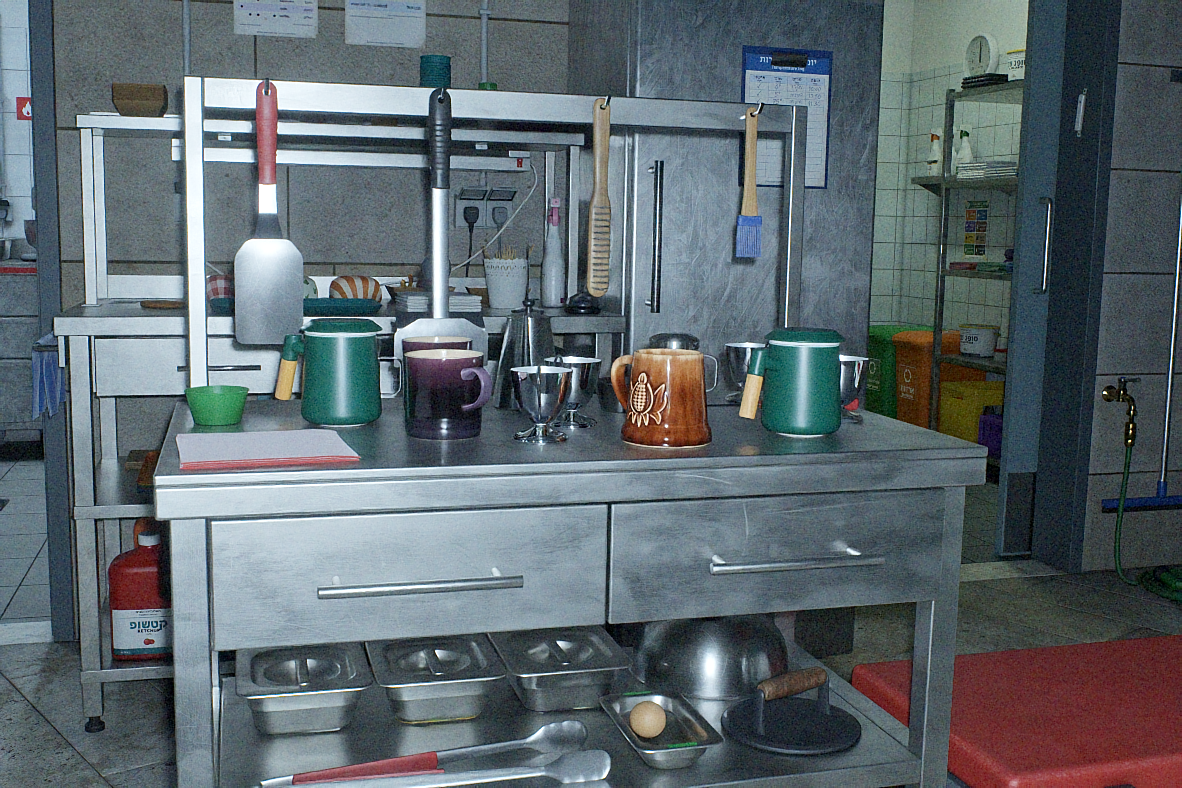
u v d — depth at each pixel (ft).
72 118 10.060
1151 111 12.895
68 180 10.116
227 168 10.448
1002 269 18.044
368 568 4.038
